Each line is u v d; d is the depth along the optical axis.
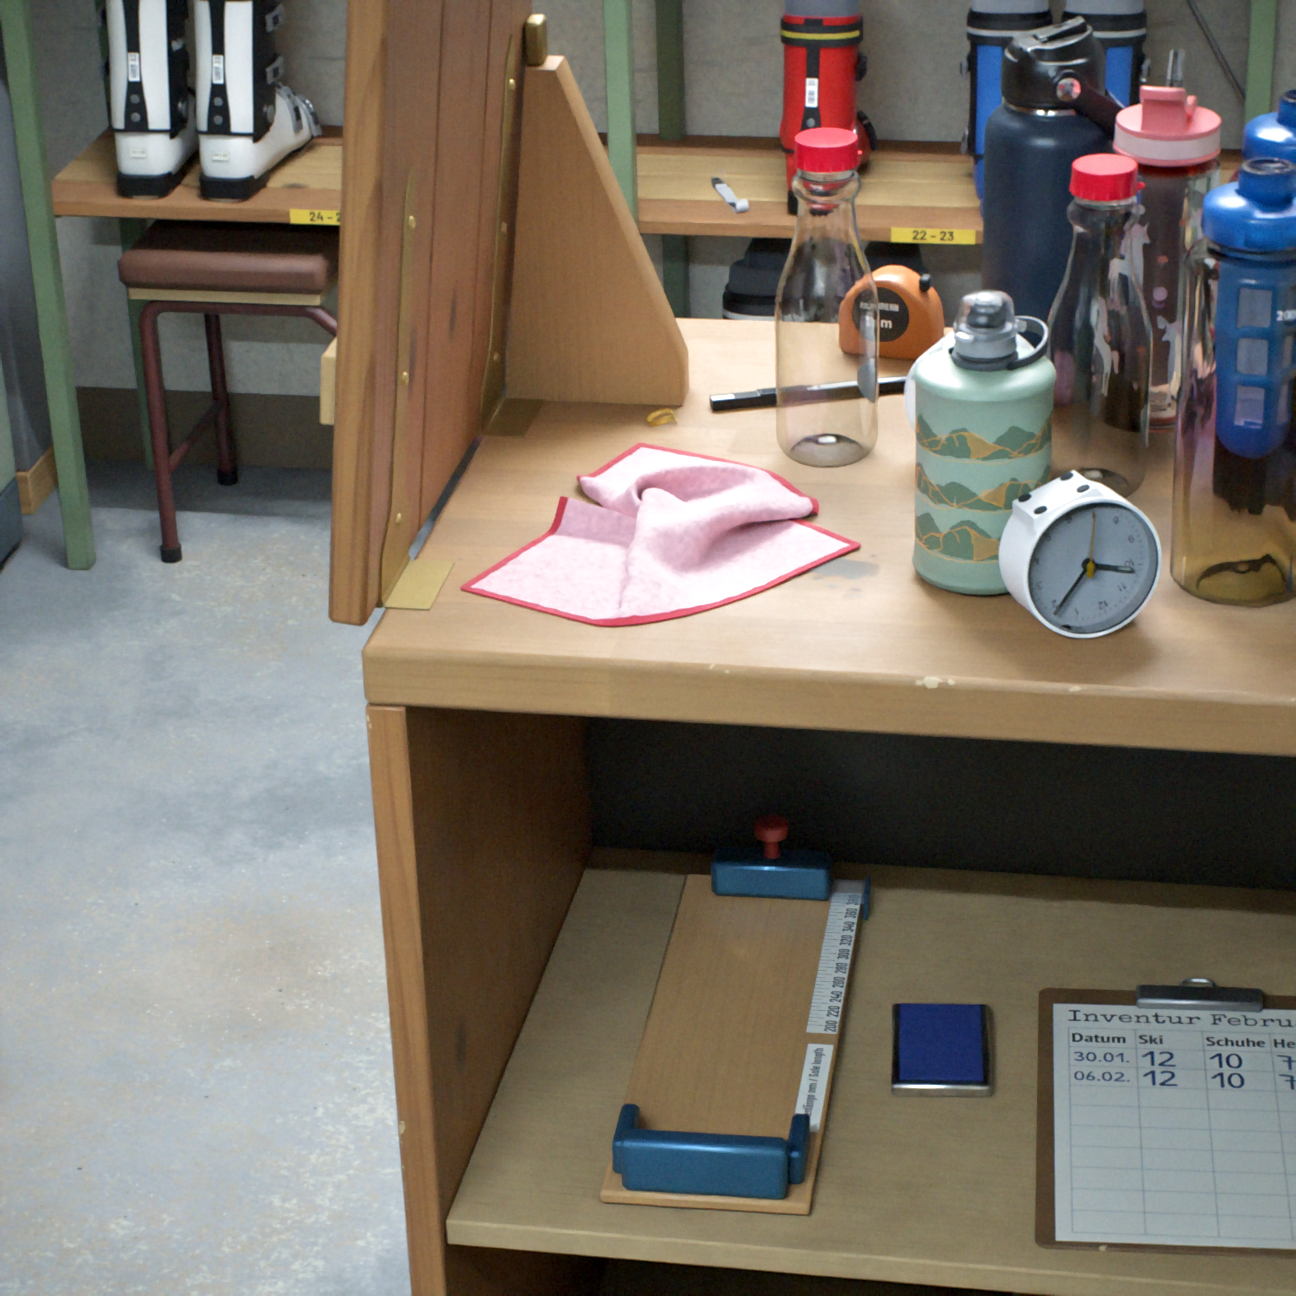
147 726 4.034
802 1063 2.375
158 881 3.704
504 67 2.213
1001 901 2.589
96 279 4.635
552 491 2.235
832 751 2.607
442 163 2.067
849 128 4.048
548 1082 2.388
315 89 4.443
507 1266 2.461
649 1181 2.236
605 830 2.679
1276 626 2.021
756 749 2.619
